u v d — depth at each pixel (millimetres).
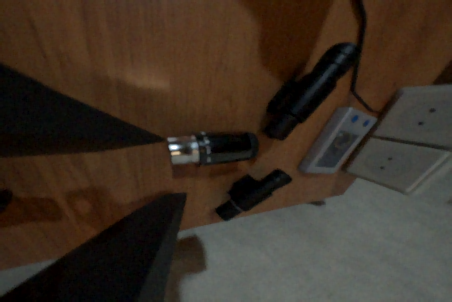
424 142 197
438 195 562
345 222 355
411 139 207
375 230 339
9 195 95
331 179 304
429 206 473
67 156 115
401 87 222
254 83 137
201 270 217
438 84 1922
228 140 120
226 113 143
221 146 117
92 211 148
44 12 77
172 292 188
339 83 174
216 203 211
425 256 283
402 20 159
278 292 200
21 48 80
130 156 132
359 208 420
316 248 275
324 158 223
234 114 147
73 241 158
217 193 200
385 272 244
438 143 187
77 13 81
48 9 77
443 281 240
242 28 111
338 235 313
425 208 458
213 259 235
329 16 129
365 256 270
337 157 235
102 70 96
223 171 183
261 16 111
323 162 228
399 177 220
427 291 222
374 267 251
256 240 278
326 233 315
